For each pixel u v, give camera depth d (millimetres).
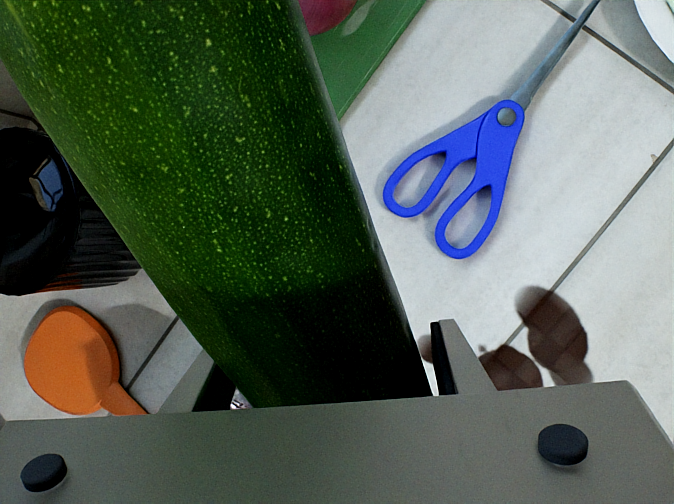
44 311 498
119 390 473
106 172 94
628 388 82
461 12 403
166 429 86
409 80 414
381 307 118
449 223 412
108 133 89
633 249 383
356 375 116
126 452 82
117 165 92
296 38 97
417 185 416
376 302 116
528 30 393
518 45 395
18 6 81
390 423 82
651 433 73
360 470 74
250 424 85
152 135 89
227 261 100
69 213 354
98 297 484
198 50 85
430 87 411
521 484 69
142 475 77
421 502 68
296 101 98
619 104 381
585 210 389
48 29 81
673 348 379
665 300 379
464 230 410
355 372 116
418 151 405
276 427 84
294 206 100
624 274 385
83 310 477
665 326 380
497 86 400
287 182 99
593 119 385
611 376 389
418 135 415
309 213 102
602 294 389
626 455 70
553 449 71
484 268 407
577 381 394
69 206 354
